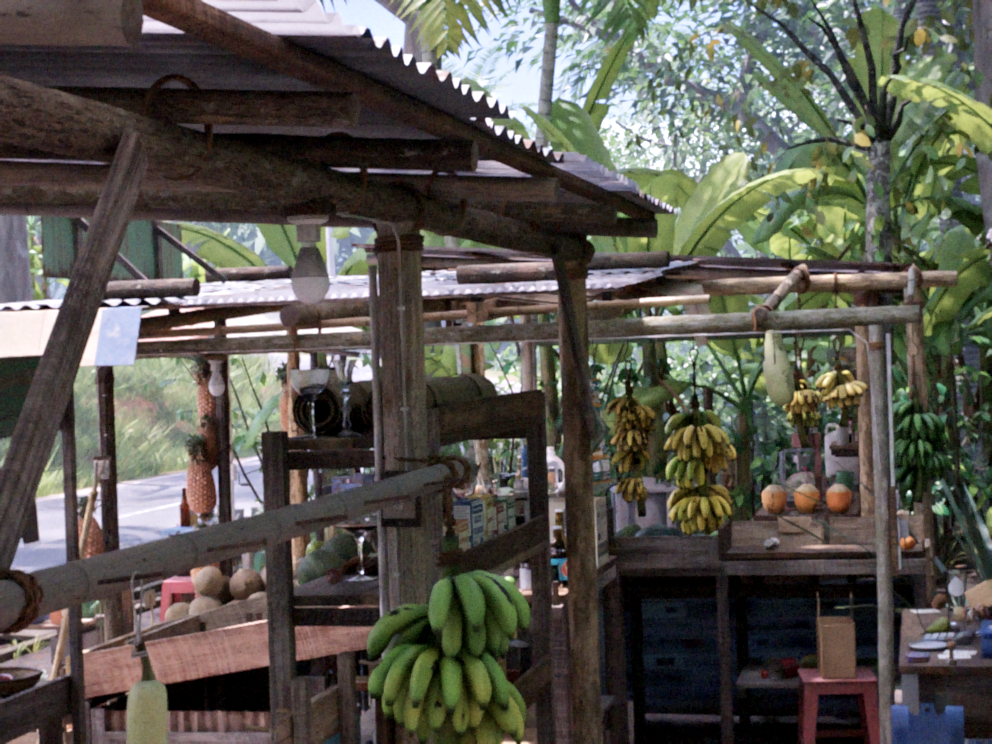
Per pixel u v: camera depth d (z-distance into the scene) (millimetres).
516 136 3430
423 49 14965
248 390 42068
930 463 7385
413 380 3417
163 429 33353
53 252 7803
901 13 27908
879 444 6612
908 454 7425
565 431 5130
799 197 16903
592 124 15978
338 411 4270
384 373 3430
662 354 18294
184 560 2154
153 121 2296
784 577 8920
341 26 2128
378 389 3455
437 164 3037
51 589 1828
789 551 8129
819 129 17523
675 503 9034
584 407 5022
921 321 8777
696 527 8930
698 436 8892
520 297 7167
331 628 6528
